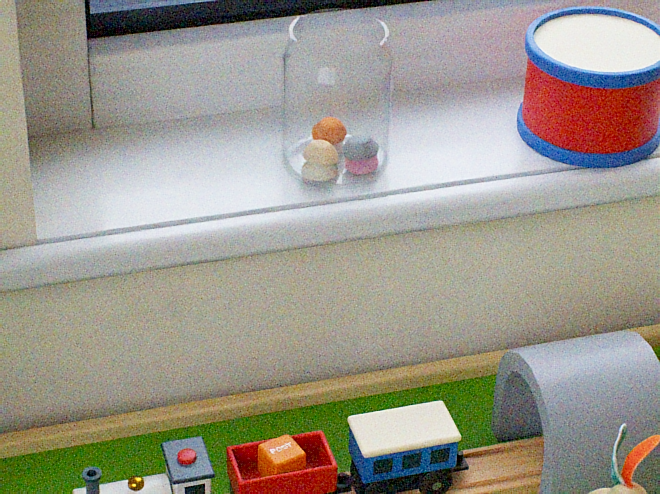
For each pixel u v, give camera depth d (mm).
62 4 1064
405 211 1058
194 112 1137
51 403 1090
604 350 1019
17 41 936
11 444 1052
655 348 1164
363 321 1126
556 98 1082
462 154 1107
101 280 1046
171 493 967
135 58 1100
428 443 991
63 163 1085
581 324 1185
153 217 1037
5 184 987
